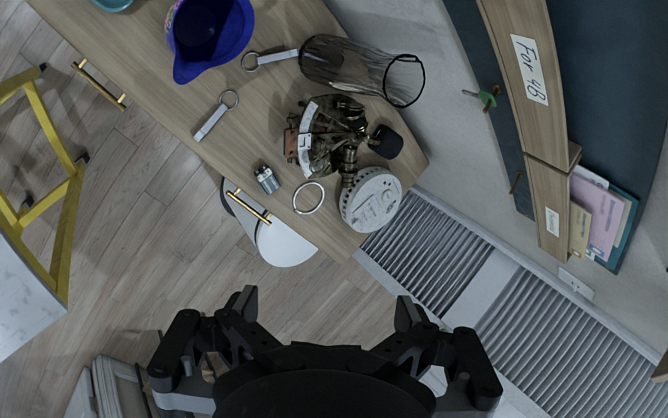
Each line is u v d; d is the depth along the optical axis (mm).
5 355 382
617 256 418
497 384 117
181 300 1527
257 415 71
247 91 501
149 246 1321
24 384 1082
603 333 706
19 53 678
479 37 332
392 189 716
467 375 125
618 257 417
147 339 1496
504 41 255
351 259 2072
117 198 1155
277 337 2029
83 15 304
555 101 264
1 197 689
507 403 2289
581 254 475
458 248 1101
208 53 415
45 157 902
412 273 1198
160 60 403
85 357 1301
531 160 380
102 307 1279
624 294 508
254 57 481
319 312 2137
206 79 456
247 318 179
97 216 1127
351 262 2085
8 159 796
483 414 111
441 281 1133
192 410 109
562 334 786
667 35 139
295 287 1919
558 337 793
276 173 597
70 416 1227
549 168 360
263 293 1806
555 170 354
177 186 1292
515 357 838
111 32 341
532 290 964
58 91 844
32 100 663
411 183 805
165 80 421
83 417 1139
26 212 781
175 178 1273
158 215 1292
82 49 326
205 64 345
